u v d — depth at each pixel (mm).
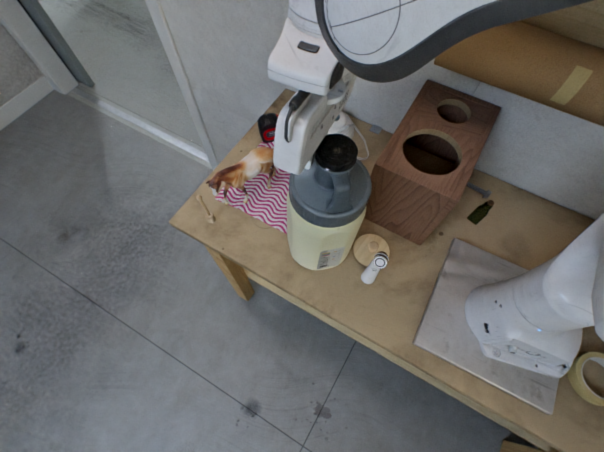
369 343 1163
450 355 637
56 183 1726
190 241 1589
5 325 1411
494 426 1264
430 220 658
